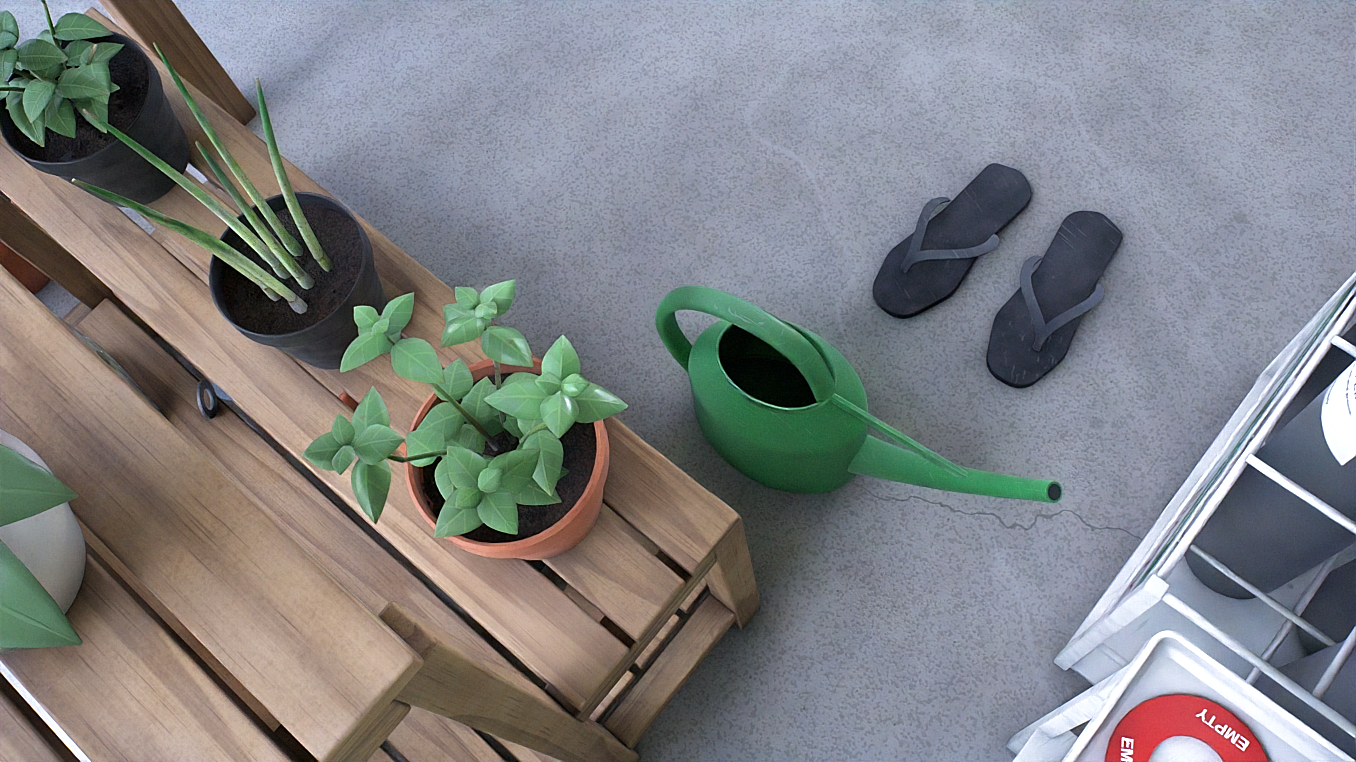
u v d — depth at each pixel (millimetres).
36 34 1812
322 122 1700
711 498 1009
